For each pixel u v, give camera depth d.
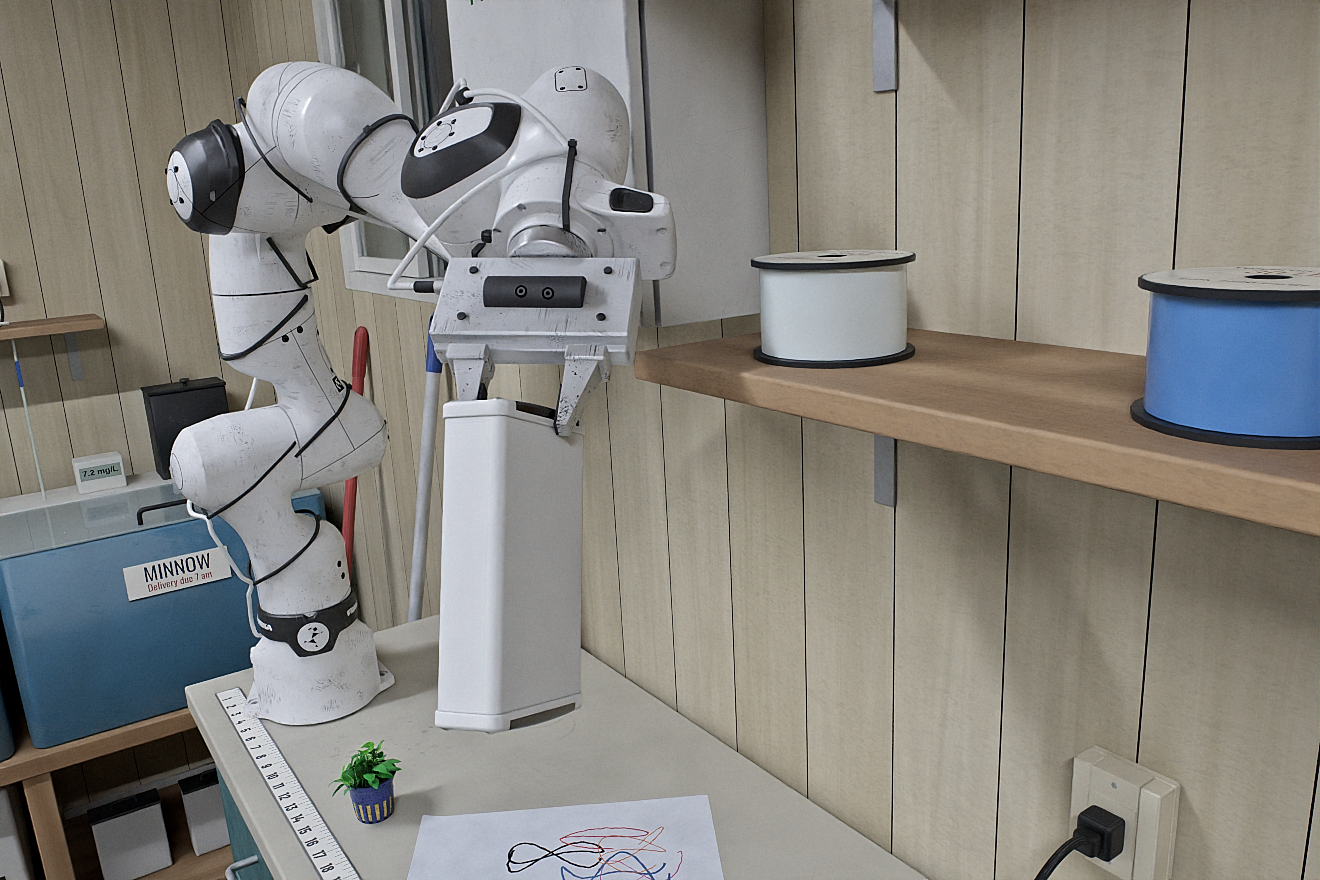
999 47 0.728
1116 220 0.679
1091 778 0.743
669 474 1.190
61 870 2.041
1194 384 0.470
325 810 1.075
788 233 0.948
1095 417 0.520
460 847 1.003
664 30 0.865
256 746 1.204
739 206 0.943
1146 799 0.707
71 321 2.209
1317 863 0.642
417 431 1.860
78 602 1.986
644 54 0.863
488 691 0.564
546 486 0.625
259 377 1.183
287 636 1.232
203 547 2.106
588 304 0.671
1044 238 0.727
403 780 1.125
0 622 2.359
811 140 0.901
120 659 2.049
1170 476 0.447
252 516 1.179
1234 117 0.604
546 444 0.627
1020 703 0.821
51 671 1.979
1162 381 0.489
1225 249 0.623
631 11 0.845
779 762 1.113
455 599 0.578
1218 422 0.464
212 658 2.155
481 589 0.572
